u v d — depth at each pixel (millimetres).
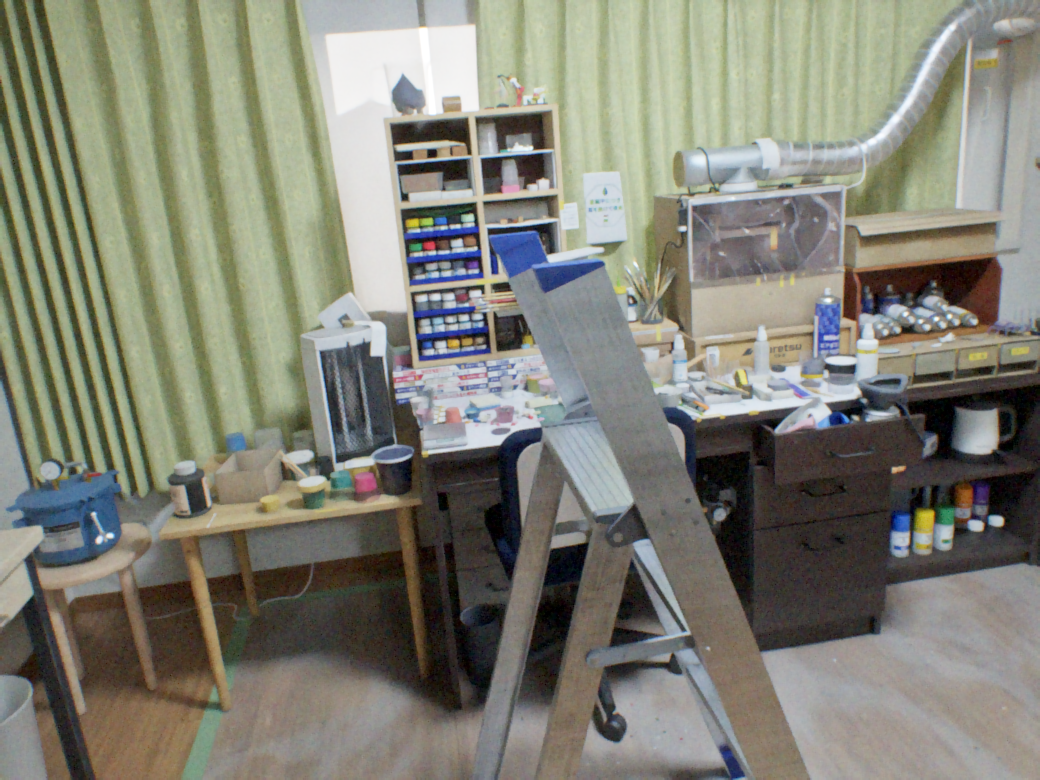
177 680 2216
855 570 2062
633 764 1772
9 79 2116
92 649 2404
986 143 2750
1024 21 2437
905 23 2456
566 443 1316
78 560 2018
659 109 2365
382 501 1949
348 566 2711
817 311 2136
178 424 2450
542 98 2085
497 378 2199
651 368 2203
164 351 2382
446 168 2196
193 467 1954
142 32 2156
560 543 1717
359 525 2686
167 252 2304
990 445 2359
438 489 1833
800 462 1823
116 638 2452
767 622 2065
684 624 1283
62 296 2265
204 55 2153
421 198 2064
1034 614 2178
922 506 2701
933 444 2457
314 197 2339
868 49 2460
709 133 2462
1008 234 2789
